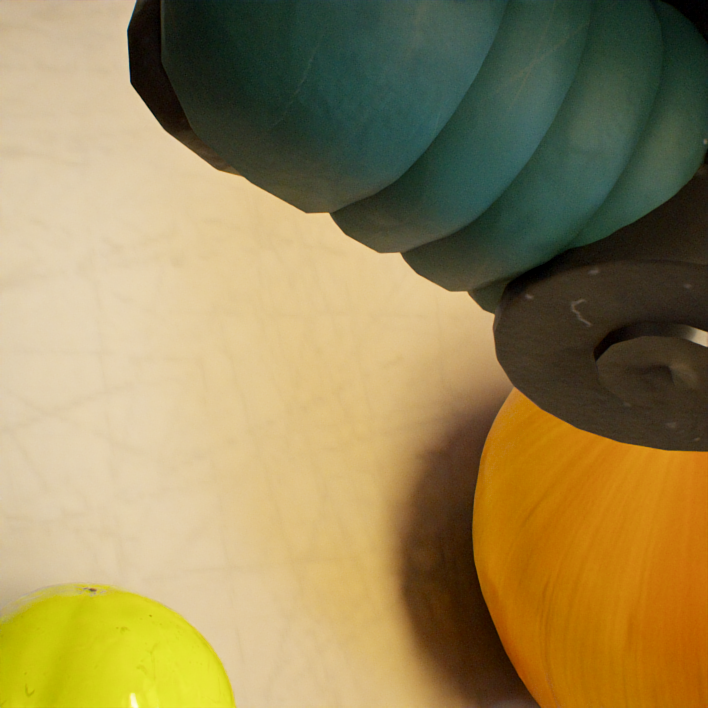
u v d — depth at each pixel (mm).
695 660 221
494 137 66
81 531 226
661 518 222
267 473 248
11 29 244
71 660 187
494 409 282
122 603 194
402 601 257
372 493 260
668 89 69
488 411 281
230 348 251
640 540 223
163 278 247
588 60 67
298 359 259
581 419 78
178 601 232
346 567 252
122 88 254
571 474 231
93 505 228
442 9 64
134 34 71
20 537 220
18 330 230
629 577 223
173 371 243
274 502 247
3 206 234
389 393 268
